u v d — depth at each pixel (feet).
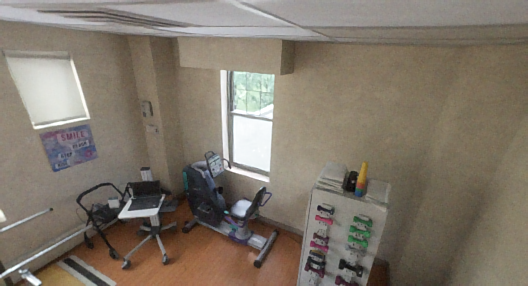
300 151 9.982
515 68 5.391
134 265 9.475
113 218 9.966
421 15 2.212
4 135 7.686
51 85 8.498
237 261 9.906
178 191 13.608
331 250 6.776
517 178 5.377
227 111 11.589
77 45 8.907
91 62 9.423
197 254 10.132
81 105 9.450
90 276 8.917
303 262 7.442
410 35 3.934
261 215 12.311
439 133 7.004
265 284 8.980
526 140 5.376
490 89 5.680
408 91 7.482
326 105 8.824
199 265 9.619
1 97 7.470
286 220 11.653
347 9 2.089
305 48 8.459
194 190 10.974
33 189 8.603
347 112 8.565
